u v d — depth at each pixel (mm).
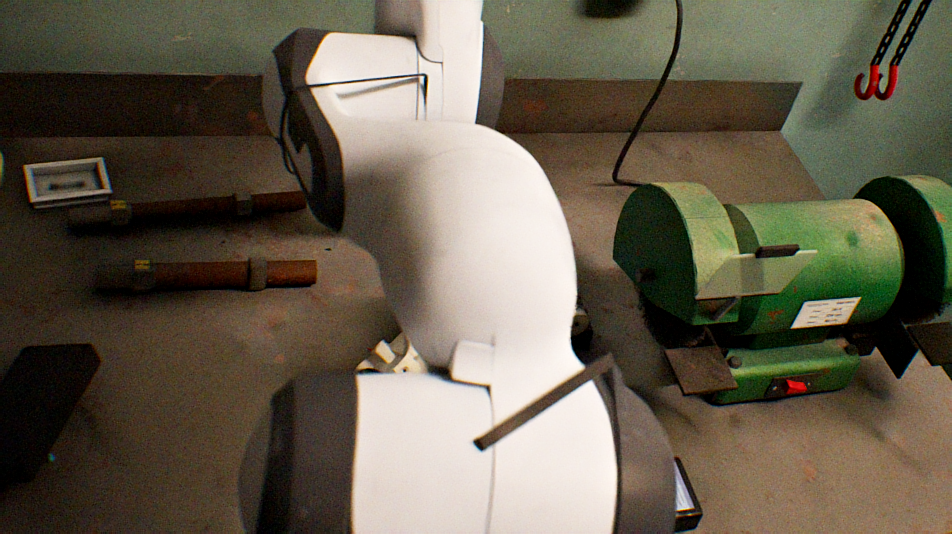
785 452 1171
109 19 1208
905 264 1224
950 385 1317
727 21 1510
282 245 1209
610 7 1427
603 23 1441
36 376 968
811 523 1109
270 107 832
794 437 1191
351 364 1111
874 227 1173
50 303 1072
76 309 1075
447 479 513
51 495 926
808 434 1199
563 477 532
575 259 1314
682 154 1533
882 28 1620
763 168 1558
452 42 857
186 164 1265
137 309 1093
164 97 1255
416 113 851
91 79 1210
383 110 837
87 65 1236
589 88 1460
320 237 1233
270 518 500
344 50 839
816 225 1148
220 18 1252
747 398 1198
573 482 533
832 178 1813
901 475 1189
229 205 1205
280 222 1234
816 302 1132
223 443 1005
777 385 1198
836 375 1229
